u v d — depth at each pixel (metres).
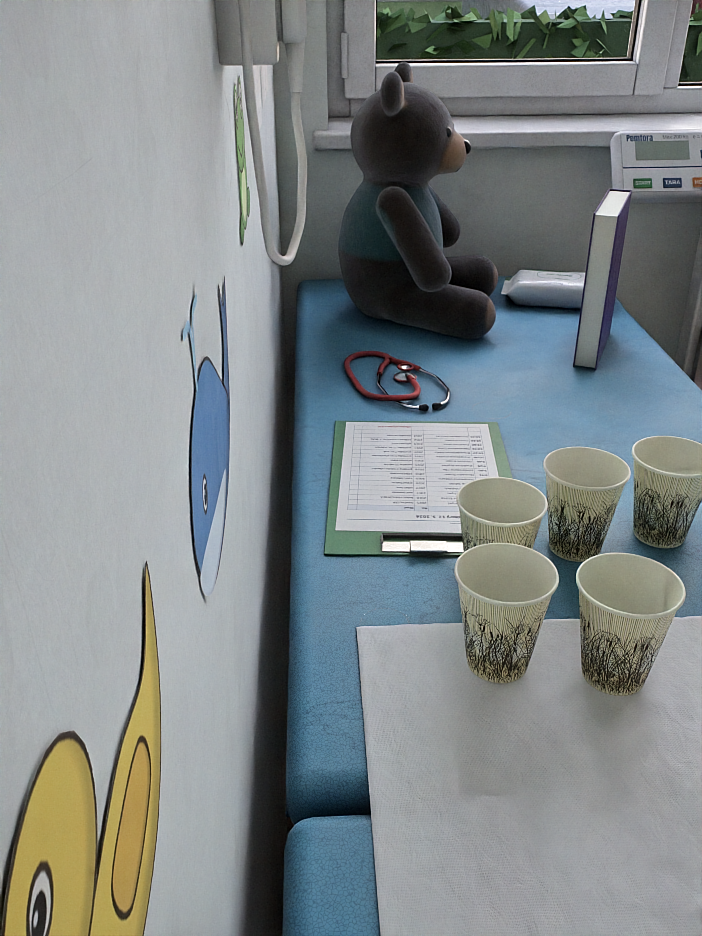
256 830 0.783
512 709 0.749
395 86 1.331
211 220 0.548
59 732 0.206
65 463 0.216
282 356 1.729
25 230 0.190
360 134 1.408
